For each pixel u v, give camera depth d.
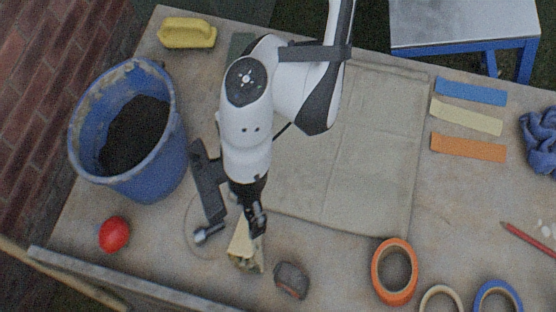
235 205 1.270
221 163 0.964
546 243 1.202
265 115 0.882
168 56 1.468
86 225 1.263
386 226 1.207
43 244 1.896
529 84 2.282
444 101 1.372
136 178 1.149
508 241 1.207
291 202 1.255
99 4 2.022
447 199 1.256
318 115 0.920
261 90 0.861
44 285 1.931
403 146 1.311
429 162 1.299
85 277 1.192
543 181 1.267
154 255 1.225
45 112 1.830
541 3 2.468
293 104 0.926
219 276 1.198
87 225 1.263
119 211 1.276
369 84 1.394
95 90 1.221
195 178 0.944
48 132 1.856
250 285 1.187
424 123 1.346
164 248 1.232
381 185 1.259
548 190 1.256
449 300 1.156
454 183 1.273
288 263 1.137
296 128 1.349
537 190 1.257
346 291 1.173
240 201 1.032
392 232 1.204
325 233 1.232
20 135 1.741
